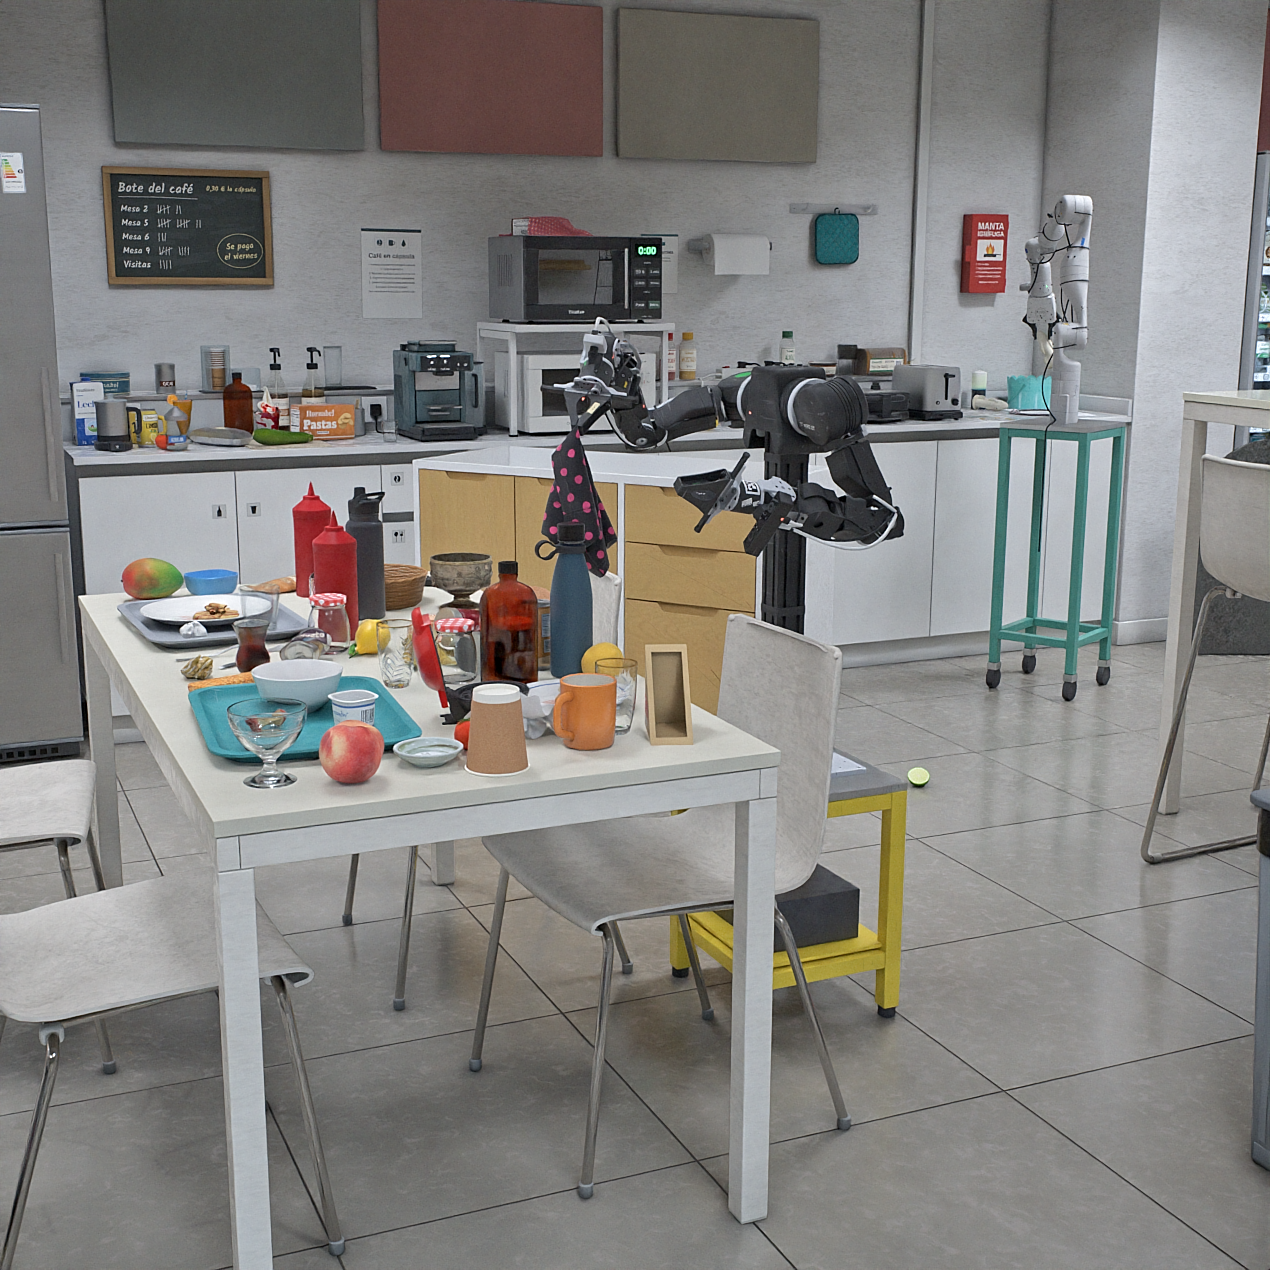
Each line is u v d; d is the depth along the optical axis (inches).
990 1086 116.46
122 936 99.35
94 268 209.28
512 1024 125.87
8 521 185.08
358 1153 107.42
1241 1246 97.40
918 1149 108.09
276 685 99.03
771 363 243.99
